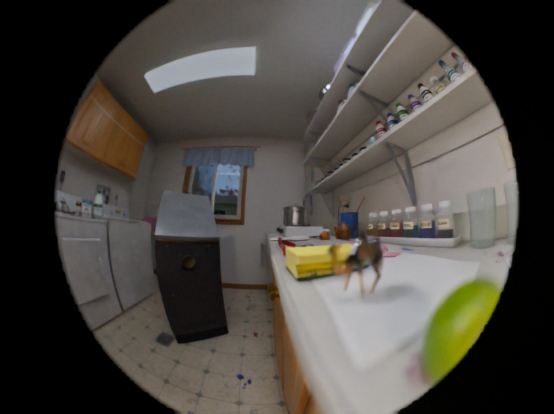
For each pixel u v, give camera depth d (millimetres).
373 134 702
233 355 580
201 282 793
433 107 190
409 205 491
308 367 52
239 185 2115
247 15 335
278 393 284
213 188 2012
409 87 336
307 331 83
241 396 221
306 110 1564
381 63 289
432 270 132
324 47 672
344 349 57
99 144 409
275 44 671
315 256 205
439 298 63
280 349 350
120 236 669
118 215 919
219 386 257
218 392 204
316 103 1425
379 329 66
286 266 264
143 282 877
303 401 83
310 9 293
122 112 613
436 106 179
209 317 759
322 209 1531
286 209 1216
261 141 2184
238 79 1039
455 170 241
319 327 87
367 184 784
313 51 732
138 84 537
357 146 870
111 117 454
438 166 322
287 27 494
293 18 399
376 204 726
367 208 807
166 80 694
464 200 208
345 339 66
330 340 69
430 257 190
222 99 1288
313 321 97
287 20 421
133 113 894
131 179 1190
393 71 301
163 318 697
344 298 131
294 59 839
